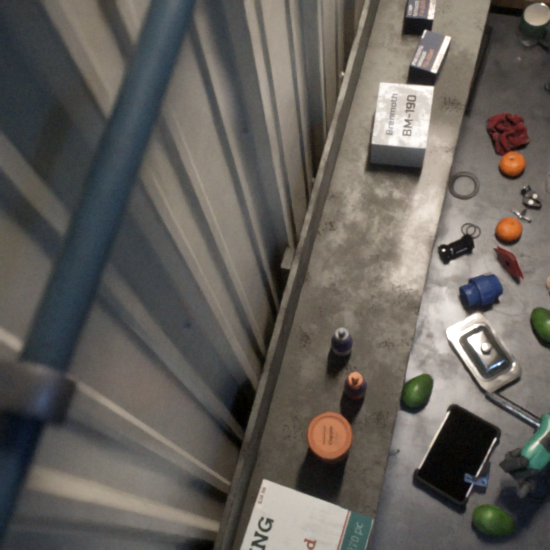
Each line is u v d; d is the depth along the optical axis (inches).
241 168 39.23
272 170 44.33
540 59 95.25
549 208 88.91
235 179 39.01
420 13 61.98
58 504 23.95
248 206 42.61
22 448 15.58
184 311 35.34
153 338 31.24
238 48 33.77
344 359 55.36
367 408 54.09
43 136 19.62
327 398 54.54
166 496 39.78
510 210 89.23
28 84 18.48
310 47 49.55
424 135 57.38
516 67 95.19
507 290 86.16
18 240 19.51
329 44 57.83
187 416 40.28
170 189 29.76
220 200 37.22
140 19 23.85
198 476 45.43
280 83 44.53
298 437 53.82
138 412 32.05
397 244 57.91
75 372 24.78
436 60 60.49
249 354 53.63
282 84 45.10
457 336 83.98
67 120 20.58
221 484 53.24
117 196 17.29
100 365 26.72
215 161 34.95
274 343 51.28
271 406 54.68
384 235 58.23
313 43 49.26
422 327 85.56
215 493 52.70
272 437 53.97
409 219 58.49
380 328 55.89
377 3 63.76
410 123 57.80
